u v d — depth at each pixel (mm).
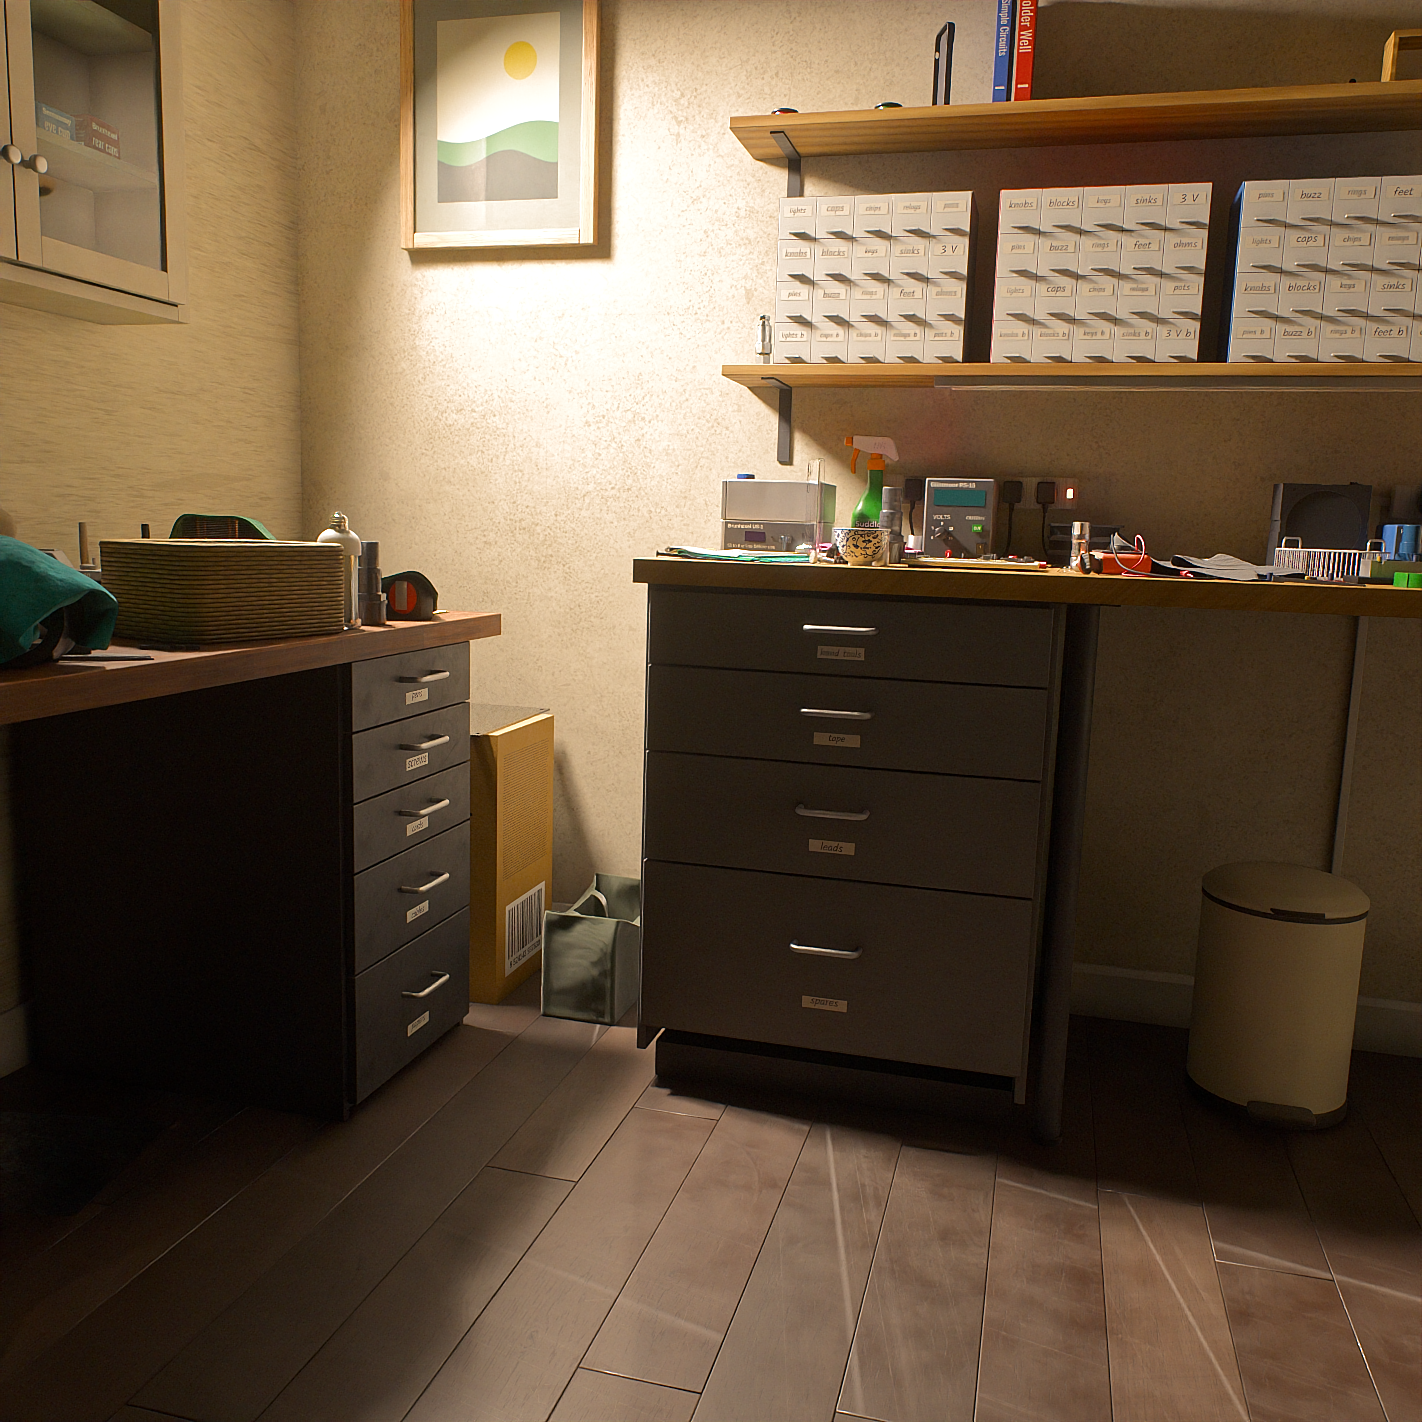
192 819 1879
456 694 2109
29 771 1946
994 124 2104
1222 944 1986
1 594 1186
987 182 2250
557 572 2568
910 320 2144
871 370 2163
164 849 1900
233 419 2458
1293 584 1659
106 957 1957
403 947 1991
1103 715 2323
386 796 1905
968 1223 1661
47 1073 2012
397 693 1916
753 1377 1348
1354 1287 1546
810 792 1884
